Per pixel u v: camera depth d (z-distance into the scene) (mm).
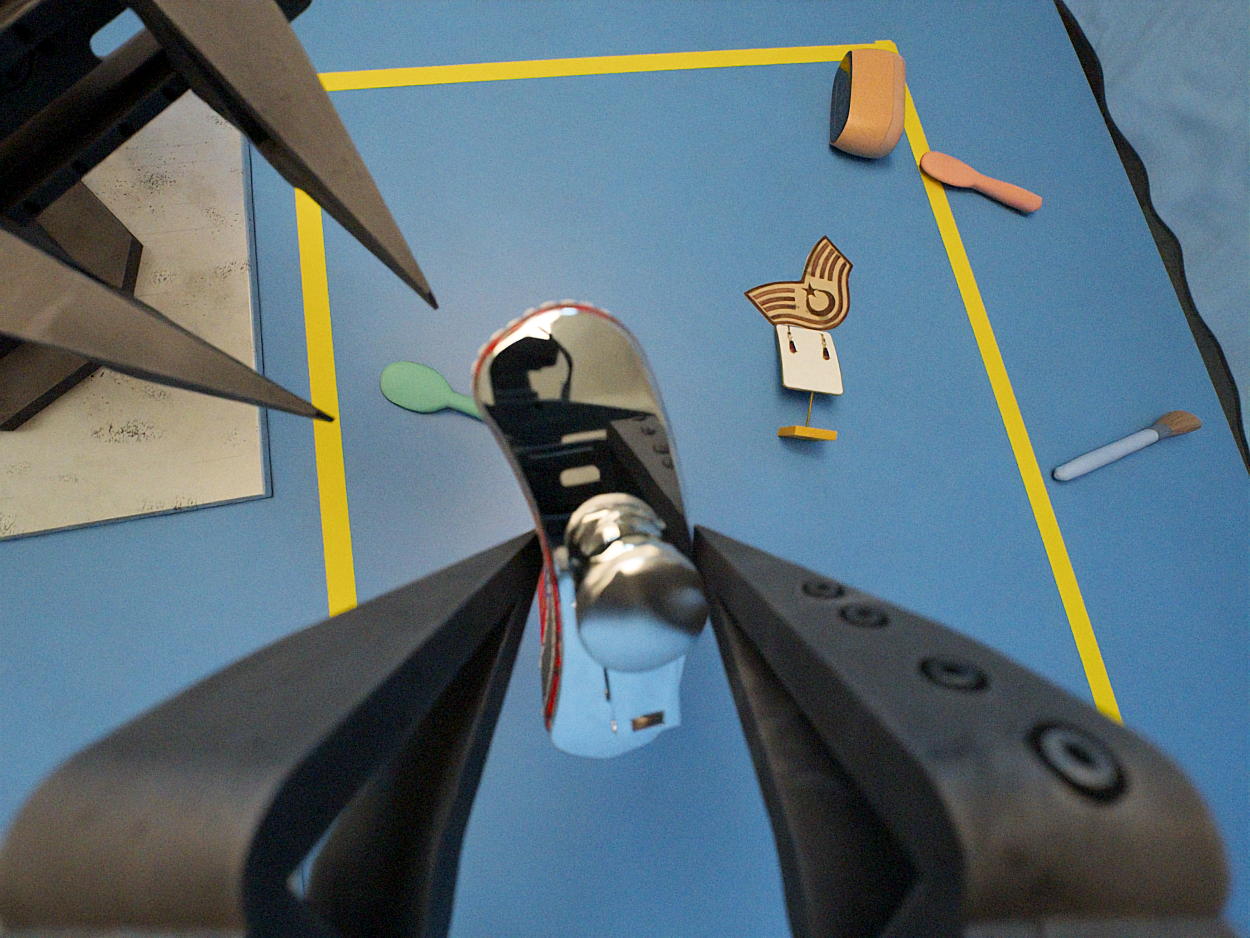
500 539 327
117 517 296
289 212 353
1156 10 416
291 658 51
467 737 71
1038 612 357
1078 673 352
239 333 324
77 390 307
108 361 91
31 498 293
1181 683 359
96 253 315
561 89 397
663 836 304
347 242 354
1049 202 429
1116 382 402
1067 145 444
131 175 336
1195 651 365
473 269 360
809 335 371
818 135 416
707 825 308
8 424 294
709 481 349
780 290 382
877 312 390
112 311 88
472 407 327
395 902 59
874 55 391
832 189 407
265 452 316
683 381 361
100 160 114
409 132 375
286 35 94
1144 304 420
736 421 360
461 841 68
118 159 337
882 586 348
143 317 91
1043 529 370
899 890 58
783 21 435
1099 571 368
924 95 437
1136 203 440
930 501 364
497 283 360
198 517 309
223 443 310
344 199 103
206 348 96
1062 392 394
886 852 60
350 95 376
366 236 113
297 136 98
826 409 369
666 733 315
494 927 285
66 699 284
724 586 84
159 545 304
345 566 313
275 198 354
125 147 340
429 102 382
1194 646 365
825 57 432
